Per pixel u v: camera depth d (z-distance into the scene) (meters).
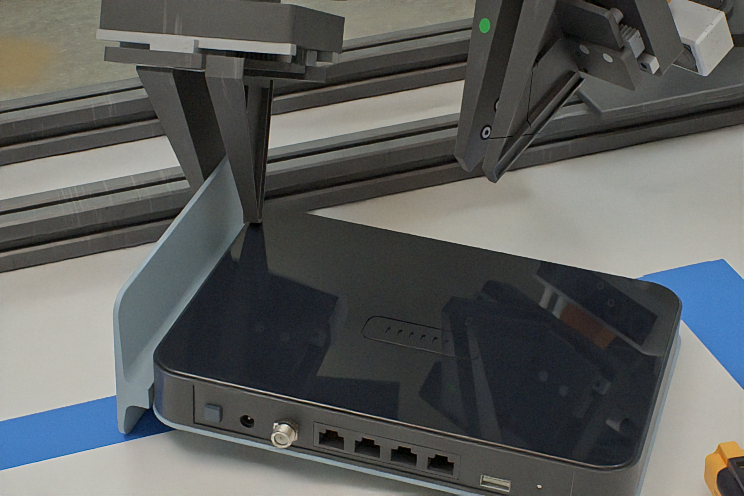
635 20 0.814
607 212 0.972
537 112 0.844
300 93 1.097
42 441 0.815
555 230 0.958
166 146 1.070
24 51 2.989
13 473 0.795
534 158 1.019
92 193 0.962
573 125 1.016
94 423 0.825
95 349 0.880
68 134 1.063
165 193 0.956
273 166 0.975
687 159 1.021
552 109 0.854
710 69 0.873
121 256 0.958
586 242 0.945
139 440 0.812
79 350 0.880
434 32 1.125
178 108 0.828
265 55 0.838
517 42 0.818
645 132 1.035
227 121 0.824
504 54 0.839
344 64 1.095
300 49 0.833
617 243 0.943
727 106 1.050
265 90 0.864
